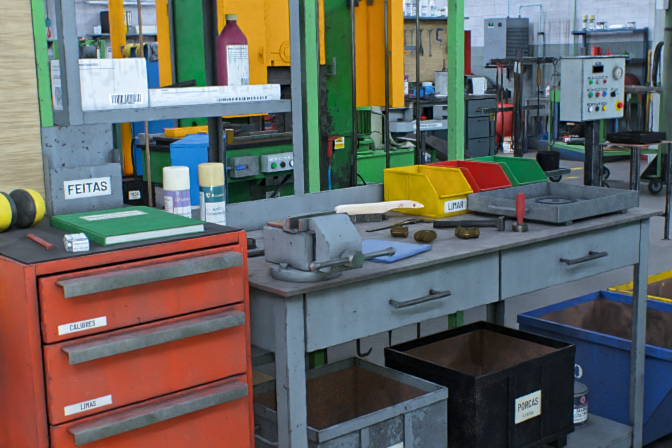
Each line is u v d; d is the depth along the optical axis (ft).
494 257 7.617
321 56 19.550
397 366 8.831
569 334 10.176
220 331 6.151
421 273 7.096
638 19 39.133
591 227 8.265
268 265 6.961
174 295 5.895
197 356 6.060
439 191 9.375
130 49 30.277
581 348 10.127
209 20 9.784
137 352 5.776
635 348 9.161
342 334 6.657
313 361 9.342
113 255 5.658
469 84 45.097
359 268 6.794
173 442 6.023
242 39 9.063
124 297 5.673
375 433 7.345
